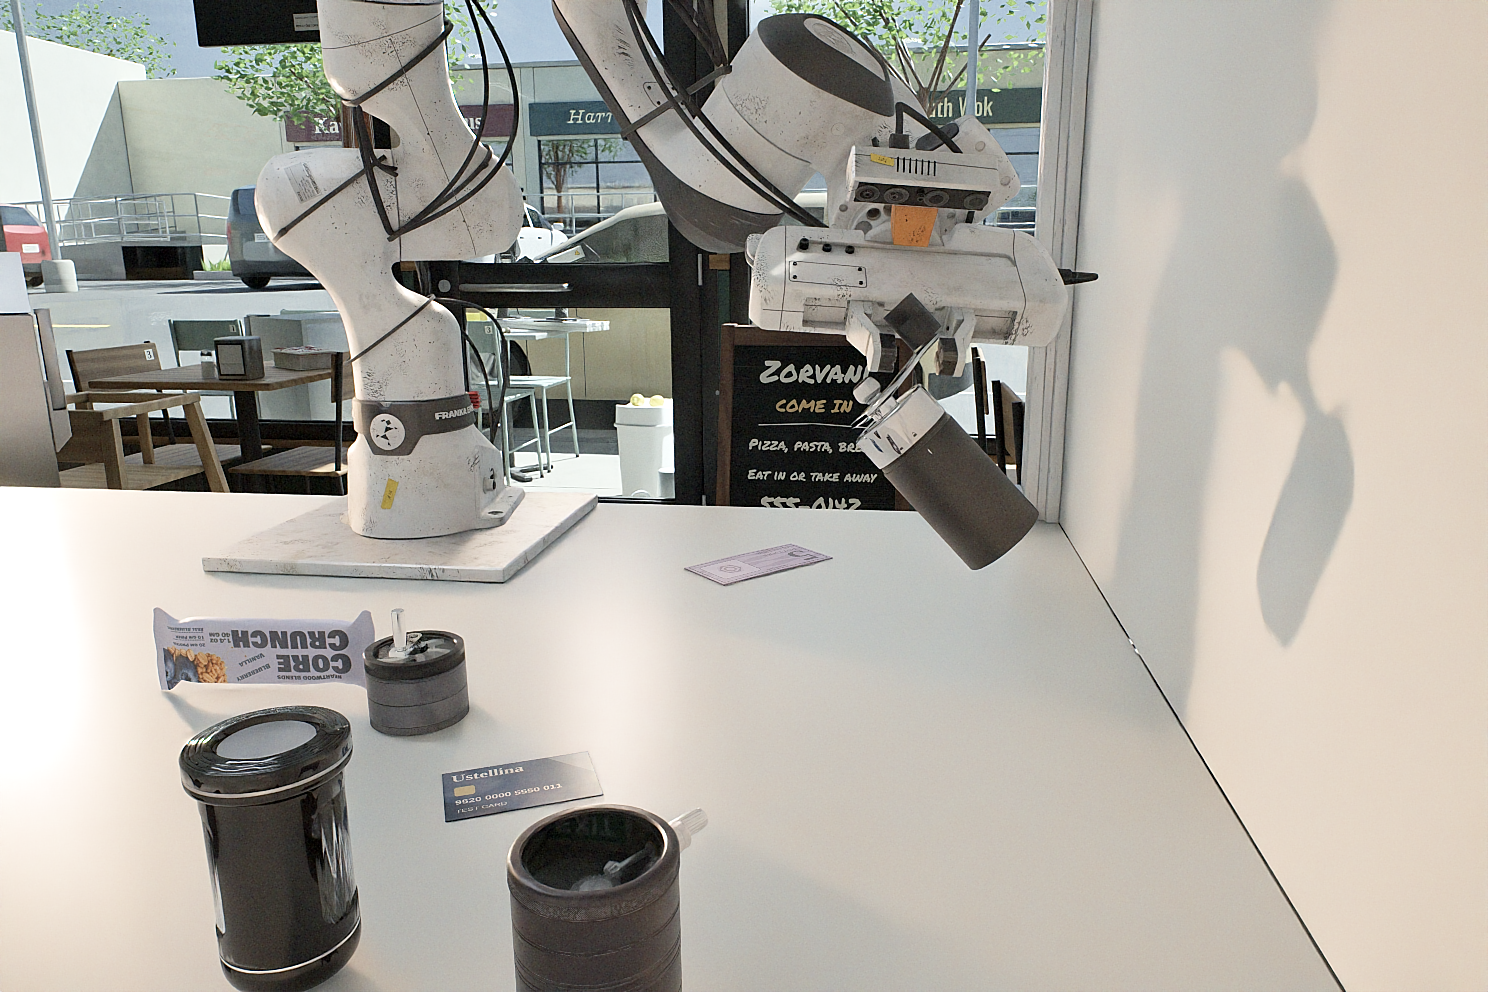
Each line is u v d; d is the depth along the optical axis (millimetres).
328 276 987
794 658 757
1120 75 875
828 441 2903
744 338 2938
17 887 486
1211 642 592
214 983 421
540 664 749
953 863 501
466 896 477
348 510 1090
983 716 660
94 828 537
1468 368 334
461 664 656
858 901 472
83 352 3185
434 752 617
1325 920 431
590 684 714
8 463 1705
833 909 466
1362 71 417
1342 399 428
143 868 501
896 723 651
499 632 814
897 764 598
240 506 1237
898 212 629
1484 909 318
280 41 3280
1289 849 471
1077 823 535
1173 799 558
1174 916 459
